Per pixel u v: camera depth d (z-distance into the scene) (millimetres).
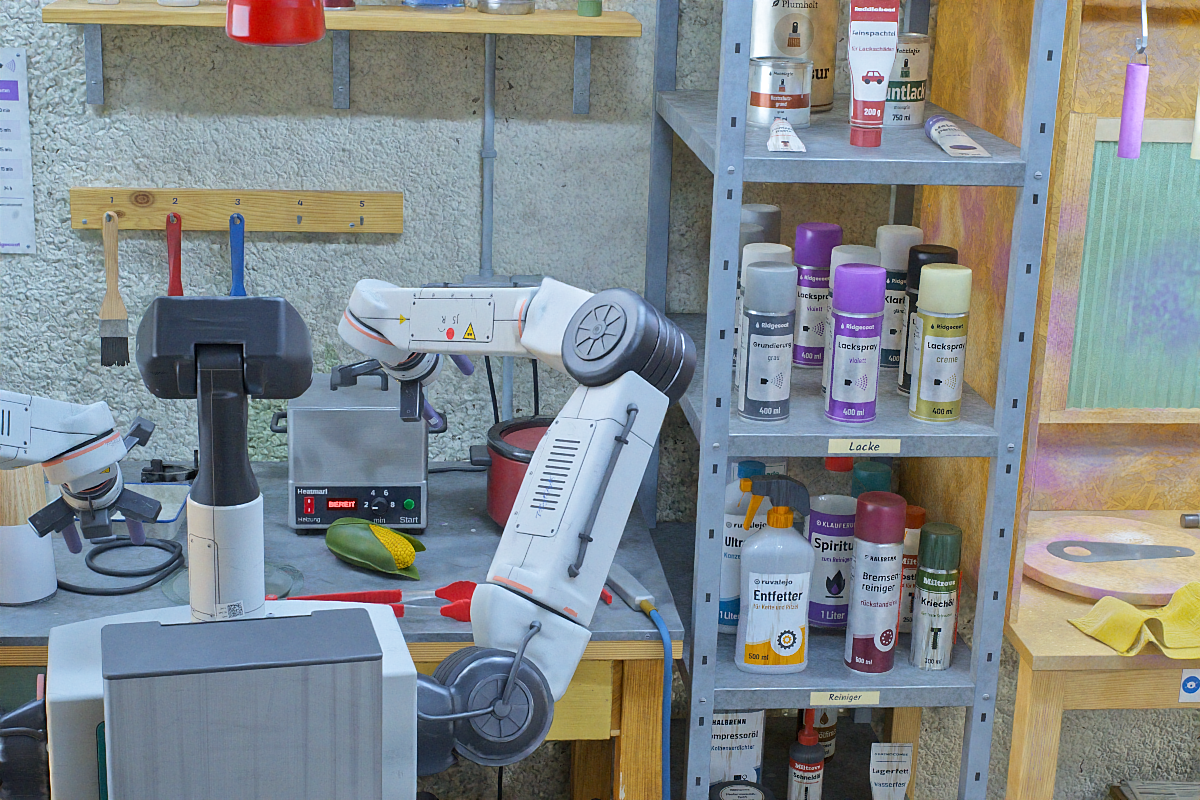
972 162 2261
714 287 2271
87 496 2092
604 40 2792
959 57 2711
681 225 2884
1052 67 2235
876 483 2692
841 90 2851
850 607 2475
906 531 2591
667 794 2393
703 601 2387
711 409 2315
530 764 3119
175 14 2553
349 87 2768
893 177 2256
